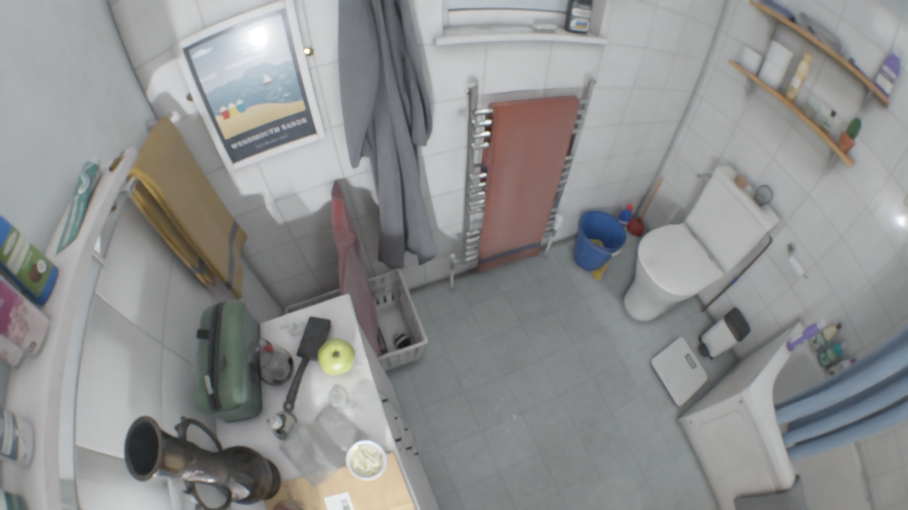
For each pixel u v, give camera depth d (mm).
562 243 1910
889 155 327
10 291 109
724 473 954
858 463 491
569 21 828
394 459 558
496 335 1590
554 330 1597
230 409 505
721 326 1334
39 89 164
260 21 534
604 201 1761
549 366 1493
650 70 1053
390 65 668
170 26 425
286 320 727
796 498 539
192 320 637
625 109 1211
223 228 788
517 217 1386
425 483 990
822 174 700
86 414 238
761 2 534
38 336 140
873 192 458
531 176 1205
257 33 555
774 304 1130
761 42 715
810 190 788
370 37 585
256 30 547
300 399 623
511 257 1628
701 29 892
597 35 876
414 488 647
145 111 523
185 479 306
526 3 822
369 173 1064
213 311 596
